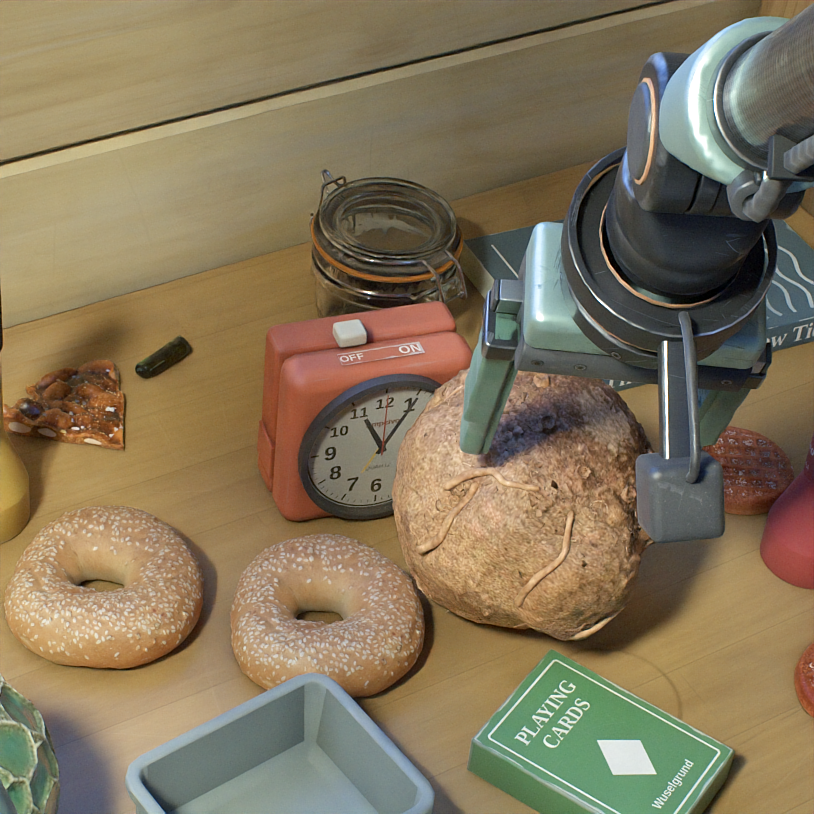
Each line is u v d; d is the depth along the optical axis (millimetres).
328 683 812
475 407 753
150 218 1052
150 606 854
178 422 988
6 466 896
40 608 850
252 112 1049
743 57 507
